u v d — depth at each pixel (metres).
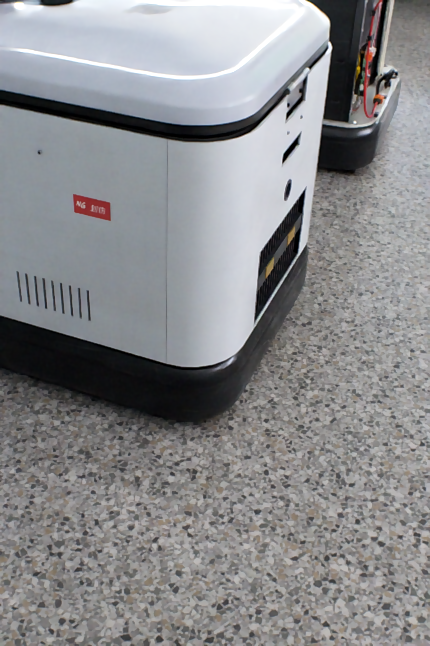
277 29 1.281
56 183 1.202
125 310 1.288
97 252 1.244
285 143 1.288
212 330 1.278
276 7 1.367
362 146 2.151
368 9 2.011
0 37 1.194
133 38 1.191
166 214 1.158
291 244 1.547
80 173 1.176
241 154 1.123
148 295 1.253
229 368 1.348
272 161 1.243
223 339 1.301
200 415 1.374
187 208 1.144
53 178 1.199
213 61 1.145
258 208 1.237
